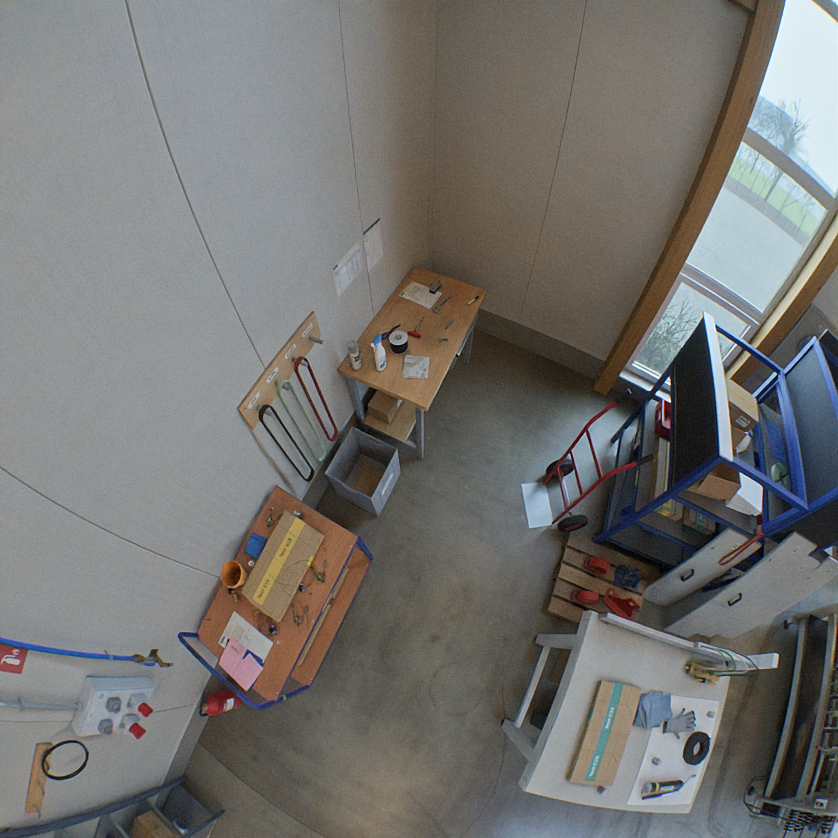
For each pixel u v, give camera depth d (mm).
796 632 1850
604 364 3073
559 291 2785
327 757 1783
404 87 1553
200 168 810
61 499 686
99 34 242
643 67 1124
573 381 3323
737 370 2132
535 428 3061
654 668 1326
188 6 396
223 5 483
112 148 496
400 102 1602
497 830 1491
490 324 3492
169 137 645
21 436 513
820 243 1064
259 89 827
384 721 1943
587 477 2827
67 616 713
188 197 826
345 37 984
